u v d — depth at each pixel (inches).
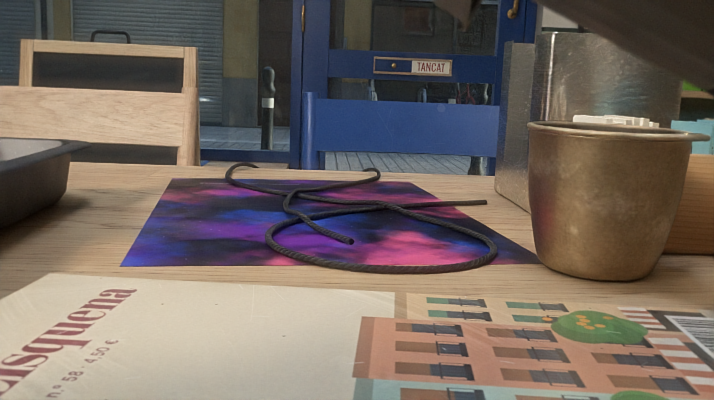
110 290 10.56
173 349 8.37
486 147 41.05
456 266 13.31
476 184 25.64
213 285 11.02
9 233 15.01
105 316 9.42
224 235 15.57
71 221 16.47
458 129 41.30
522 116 23.70
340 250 14.61
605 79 18.73
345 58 120.88
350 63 121.06
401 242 15.58
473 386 7.67
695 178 15.21
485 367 8.21
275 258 13.73
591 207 12.48
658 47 3.48
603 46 18.59
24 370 7.63
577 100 18.79
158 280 11.17
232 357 8.20
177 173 25.35
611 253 12.67
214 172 26.02
